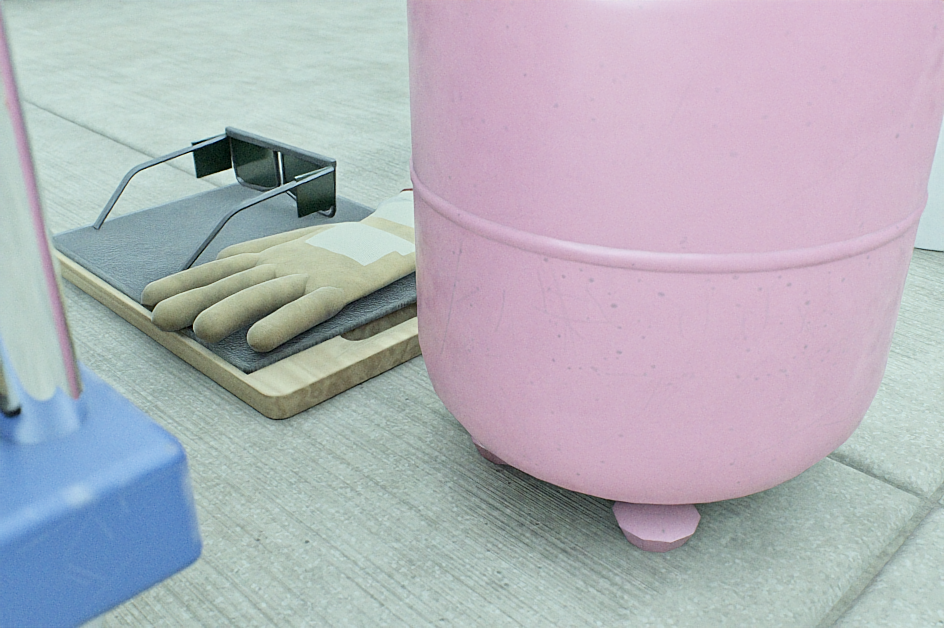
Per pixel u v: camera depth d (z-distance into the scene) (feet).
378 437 1.803
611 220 1.155
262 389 1.847
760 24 1.027
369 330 2.137
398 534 1.557
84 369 0.977
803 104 1.076
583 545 1.531
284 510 1.612
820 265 1.190
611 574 1.471
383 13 5.835
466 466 1.721
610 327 1.222
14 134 0.751
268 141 2.658
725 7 1.021
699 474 1.319
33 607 0.797
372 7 6.029
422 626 1.378
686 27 1.032
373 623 1.383
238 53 4.838
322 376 1.891
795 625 1.382
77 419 0.876
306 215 2.637
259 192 2.804
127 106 3.938
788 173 1.113
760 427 1.287
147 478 0.839
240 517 1.597
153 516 0.857
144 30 5.402
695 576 1.466
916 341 2.124
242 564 1.495
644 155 1.108
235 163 2.828
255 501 1.634
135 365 2.048
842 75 1.072
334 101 3.987
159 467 0.846
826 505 1.616
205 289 2.053
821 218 1.156
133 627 1.378
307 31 5.341
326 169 2.495
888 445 1.771
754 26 1.027
